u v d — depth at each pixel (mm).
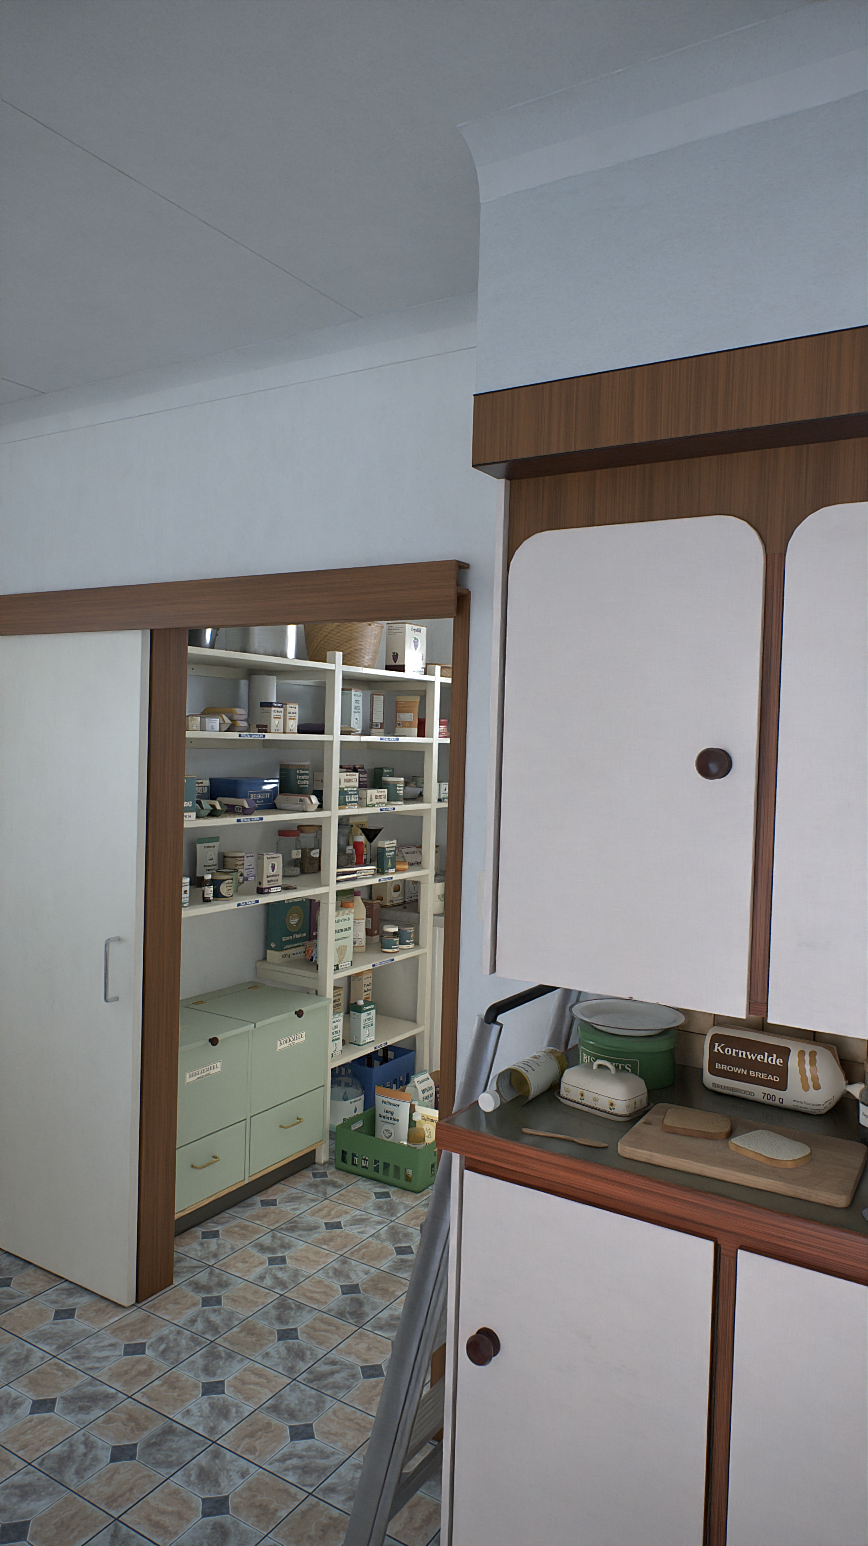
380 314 2490
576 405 1691
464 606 2468
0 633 3329
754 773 1634
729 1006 1658
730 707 1654
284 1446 2497
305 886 4073
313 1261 3375
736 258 1555
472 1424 1820
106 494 3150
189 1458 2446
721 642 1661
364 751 4939
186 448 2966
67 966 3189
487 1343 1765
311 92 1638
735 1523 1571
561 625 1812
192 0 1440
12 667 3323
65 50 1554
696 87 1555
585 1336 1702
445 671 4921
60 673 3196
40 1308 3056
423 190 1922
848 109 1469
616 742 1758
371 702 4690
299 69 1582
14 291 2425
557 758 1818
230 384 2860
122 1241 3064
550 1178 1702
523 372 1750
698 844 1683
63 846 3195
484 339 1790
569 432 1698
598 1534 1692
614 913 1763
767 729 1643
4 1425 2542
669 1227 1629
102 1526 2230
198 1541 2197
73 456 3231
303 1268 3329
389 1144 3959
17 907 3319
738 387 1549
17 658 3309
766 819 1645
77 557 3224
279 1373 2780
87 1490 2334
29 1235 3299
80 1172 3164
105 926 3094
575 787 1800
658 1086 2027
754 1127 1786
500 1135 1768
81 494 3212
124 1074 3054
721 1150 1681
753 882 1649
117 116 1718
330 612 2607
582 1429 1706
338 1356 2864
